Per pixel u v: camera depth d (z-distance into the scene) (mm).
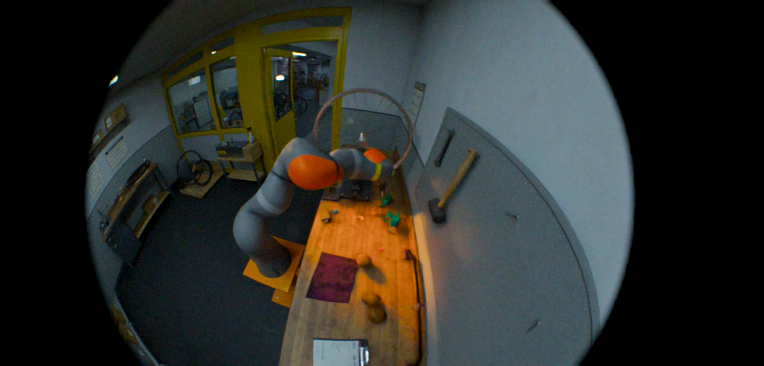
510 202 281
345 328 565
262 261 697
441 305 471
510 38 165
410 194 1106
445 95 650
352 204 1105
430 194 756
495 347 181
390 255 860
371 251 867
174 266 1088
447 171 612
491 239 329
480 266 346
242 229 540
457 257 463
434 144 746
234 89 6167
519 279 207
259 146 2031
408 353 490
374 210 1090
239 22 760
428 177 801
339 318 596
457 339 319
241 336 908
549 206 166
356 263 801
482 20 230
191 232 1512
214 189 2165
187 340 574
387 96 758
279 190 523
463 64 452
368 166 668
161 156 1537
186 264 1189
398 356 480
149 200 1221
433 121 804
